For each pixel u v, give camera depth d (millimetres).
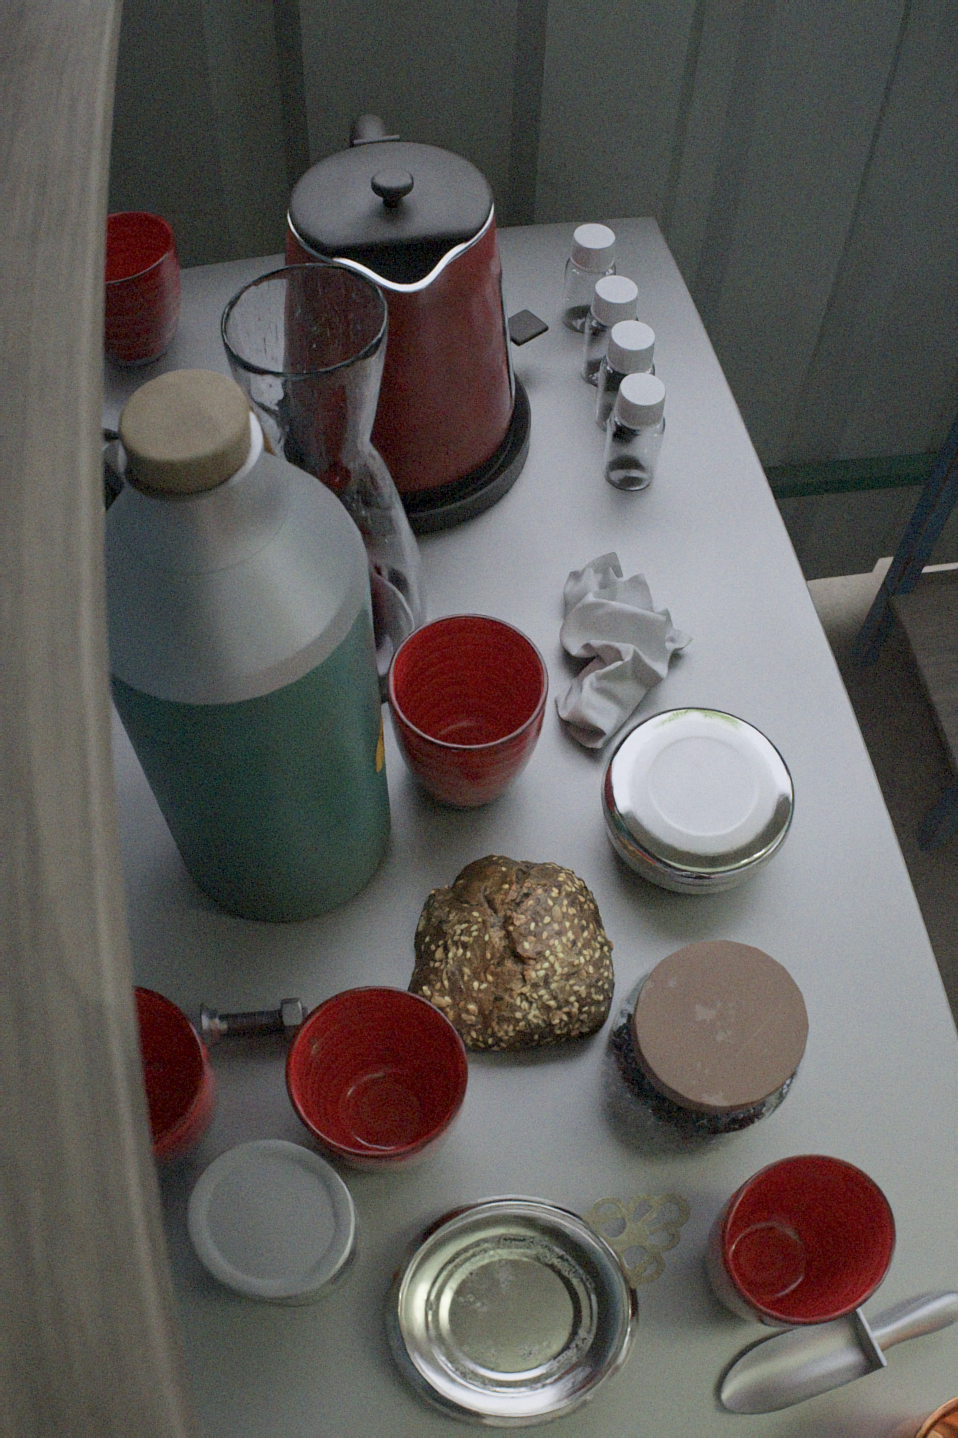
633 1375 627
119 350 915
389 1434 608
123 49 883
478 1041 697
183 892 749
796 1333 629
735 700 820
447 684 772
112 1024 248
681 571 865
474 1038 696
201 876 715
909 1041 718
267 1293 564
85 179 368
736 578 864
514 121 1057
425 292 705
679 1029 601
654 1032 600
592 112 1038
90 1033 246
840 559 1750
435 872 760
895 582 1603
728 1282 565
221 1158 594
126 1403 212
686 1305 646
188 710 527
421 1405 617
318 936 739
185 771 580
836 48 997
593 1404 619
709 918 751
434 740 686
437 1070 672
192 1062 674
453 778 715
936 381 1441
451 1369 624
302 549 512
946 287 1299
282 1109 691
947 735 1529
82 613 292
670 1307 645
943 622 1605
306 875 688
